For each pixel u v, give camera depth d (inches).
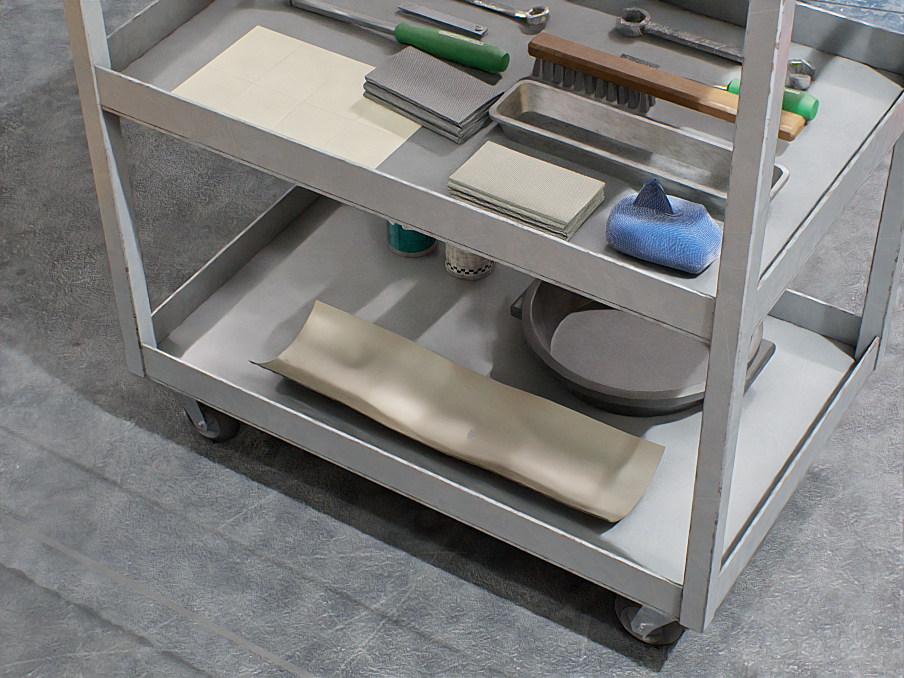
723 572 67.57
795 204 63.99
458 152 66.49
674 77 67.27
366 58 71.12
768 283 58.73
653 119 67.88
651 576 67.58
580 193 63.14
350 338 78.40
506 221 60.67
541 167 64.32
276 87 69.70
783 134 65.06
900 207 72.47
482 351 79.25
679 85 66.89
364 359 77.84
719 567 66.40
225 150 66.50
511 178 63.82
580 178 63.80
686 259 60.28
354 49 71.60
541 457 74.15
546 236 60.06
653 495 72.84
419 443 75.15
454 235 62.45
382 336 77.99
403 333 80.18
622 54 71.03
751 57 51.22
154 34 71.64
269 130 64.63
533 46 69.09
